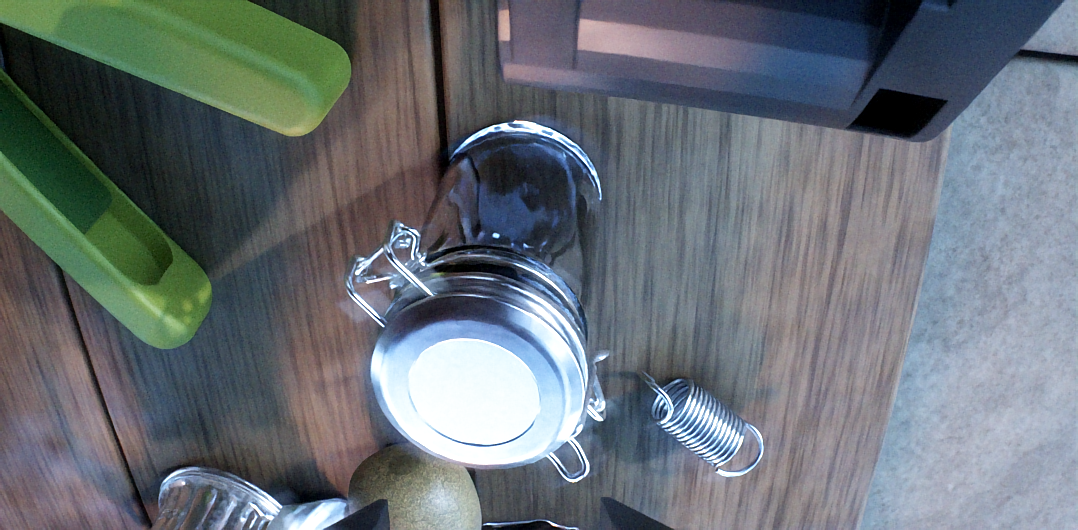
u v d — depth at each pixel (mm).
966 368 502
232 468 368
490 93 275
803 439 331
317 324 325
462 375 209
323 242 307
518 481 354
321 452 357
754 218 287
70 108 289
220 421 355
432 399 213
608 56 119
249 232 308
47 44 278
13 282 332
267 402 347
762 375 318
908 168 273
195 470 363
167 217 308
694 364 318
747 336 310
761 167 278
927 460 539
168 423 360
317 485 367
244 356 336
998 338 490
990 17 94
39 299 334
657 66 120
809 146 273
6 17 237
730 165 279
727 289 301
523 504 360
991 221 454
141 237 309
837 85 117
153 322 288
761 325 307
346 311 320
